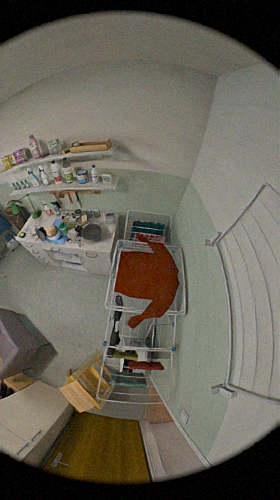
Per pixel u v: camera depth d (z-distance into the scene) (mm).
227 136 367
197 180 826
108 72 296
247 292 318
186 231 1050
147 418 651
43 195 1375
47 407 457
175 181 1036
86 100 495
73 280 1899
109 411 749
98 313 1626
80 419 532
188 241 990
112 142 812
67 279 1904
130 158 925
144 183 1125
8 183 1171
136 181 1120
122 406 810
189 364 514
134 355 696
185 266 991
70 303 1689
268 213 241
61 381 986
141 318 832
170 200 1238
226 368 239
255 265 302
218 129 417
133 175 1069
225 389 170
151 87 381
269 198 226
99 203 1430
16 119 505
